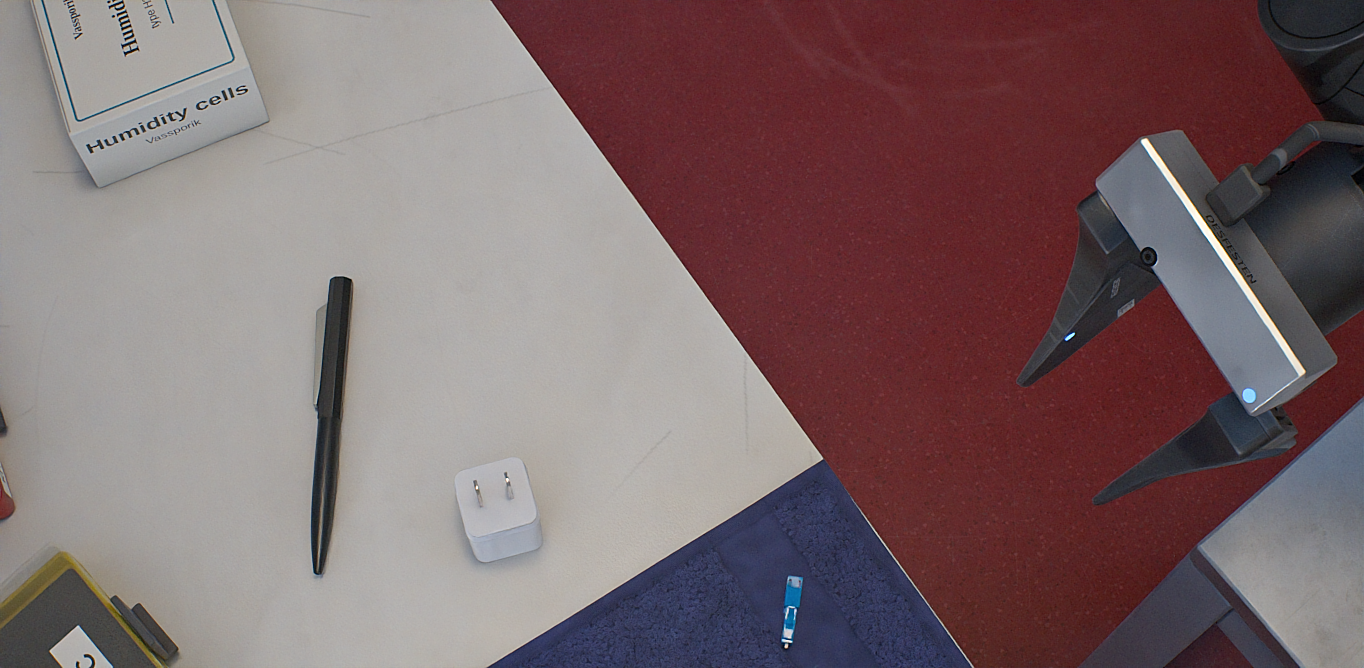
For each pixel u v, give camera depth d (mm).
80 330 763
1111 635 886
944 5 1746
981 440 1547
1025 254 1626
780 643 702
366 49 827
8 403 747
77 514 726
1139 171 515
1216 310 504
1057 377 1573
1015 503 1522
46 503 727
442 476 736
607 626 704
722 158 1667
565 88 1699
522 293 772
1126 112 1695
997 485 1529
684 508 731
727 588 712
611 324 766
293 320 766
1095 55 1724
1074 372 1576
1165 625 818
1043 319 1598
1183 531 1511
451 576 717
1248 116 1696
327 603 711
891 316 1598
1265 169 492
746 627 705
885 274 1616
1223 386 1571
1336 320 564
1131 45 1730
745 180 1657
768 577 714
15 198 791
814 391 1566
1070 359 1581
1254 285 498
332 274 775
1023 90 1704
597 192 794
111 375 753
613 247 782
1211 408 542
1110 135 1684
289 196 792
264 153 802
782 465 739
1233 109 1699
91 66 764
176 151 795
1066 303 619
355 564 718
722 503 732
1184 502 1523
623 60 1713
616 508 730
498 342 762
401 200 792
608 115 1686
